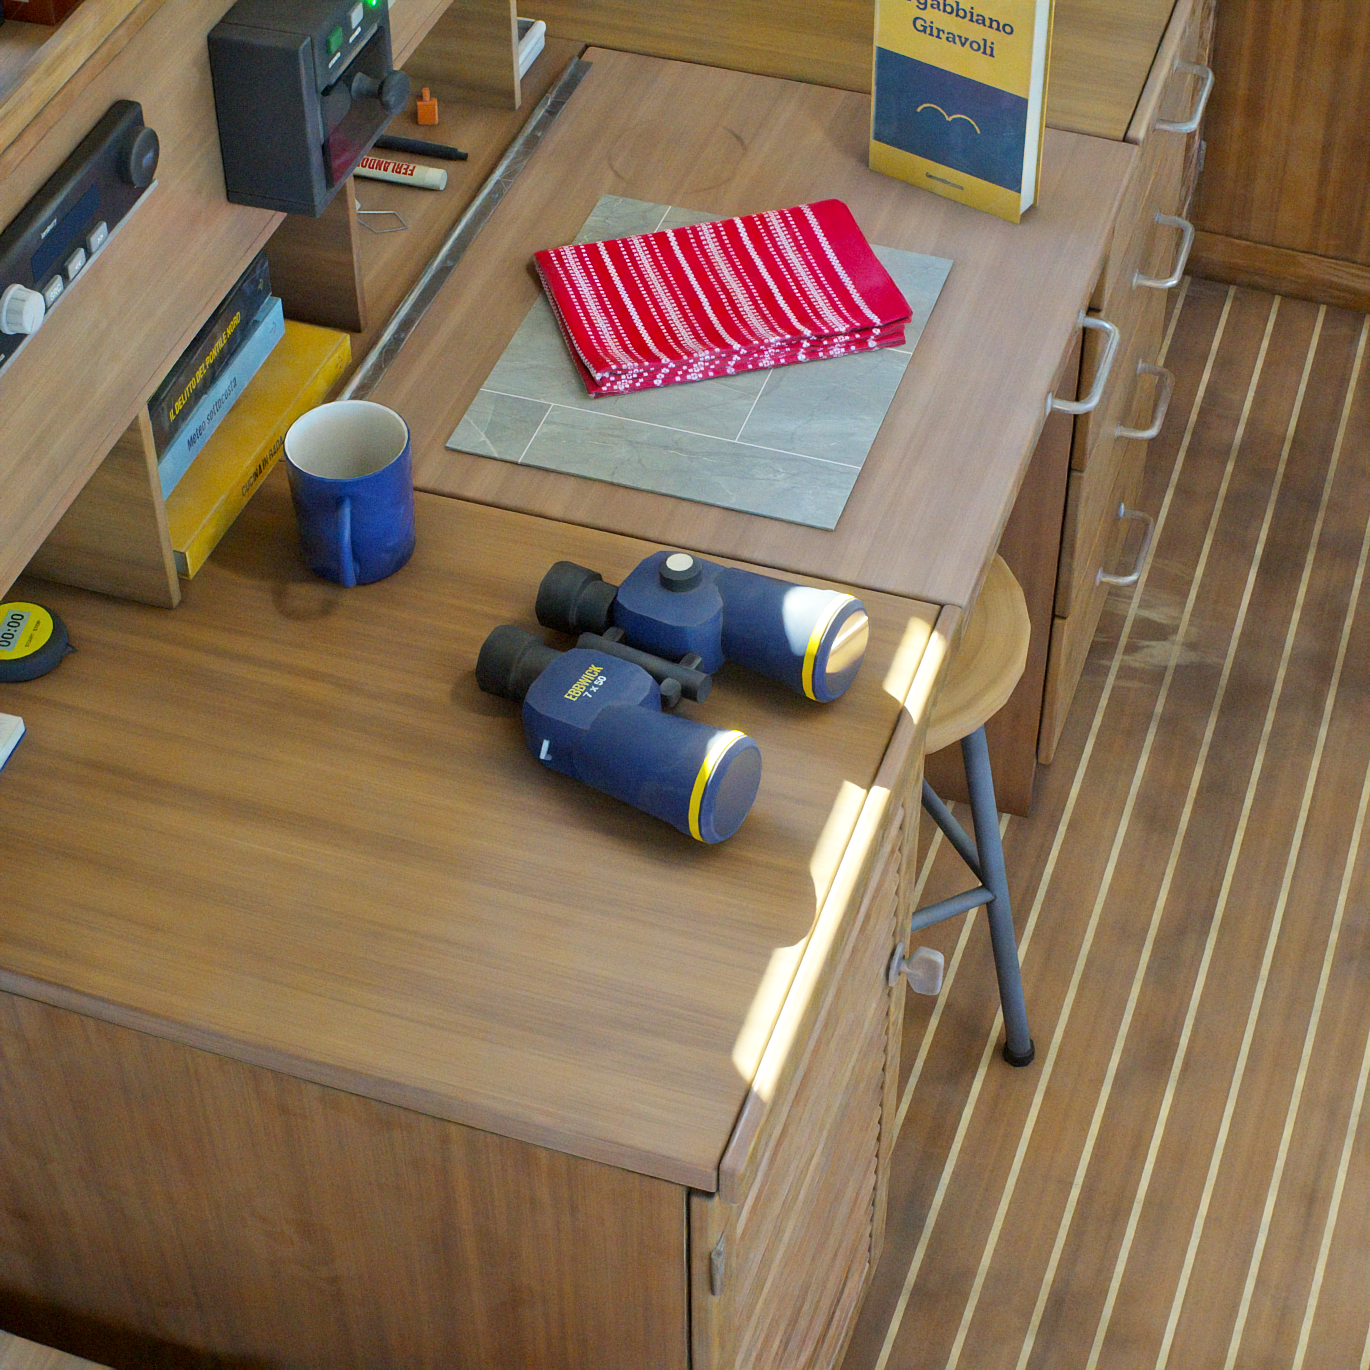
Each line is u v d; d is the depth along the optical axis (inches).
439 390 75.04
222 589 69.52
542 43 86.98
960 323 76.98
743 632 65.68
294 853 63.25
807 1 89.32
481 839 63.52
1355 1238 92.25
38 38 57.98
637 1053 59.16
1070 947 101.63
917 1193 93.98
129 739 65.84
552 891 62.41
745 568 69.90
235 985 60.51
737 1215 61.61
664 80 85.93
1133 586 115.33
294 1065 59.42
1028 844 105.23
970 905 91.76
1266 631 113.37
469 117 84.55
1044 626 99.03
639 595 66.17
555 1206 59.92
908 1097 96.89
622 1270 60.89
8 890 62.46
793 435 73.39
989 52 76.96
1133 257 93.52
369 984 60.53
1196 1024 98.99
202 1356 70.98
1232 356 126.29
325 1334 67.72
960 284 78.26
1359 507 118.84
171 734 65.95
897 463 72.73
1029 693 101.57
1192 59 98.73
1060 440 92.93
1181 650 112.61
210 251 66.14
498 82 84.16
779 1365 73.46
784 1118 64.58
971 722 82.87
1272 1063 97.67
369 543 68.52
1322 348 126.75
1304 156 124.04
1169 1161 94.74
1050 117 84.40
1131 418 104.47
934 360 75.80
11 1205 68.67
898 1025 79.39
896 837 71.76
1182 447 121.68
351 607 69.01
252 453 71.80
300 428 68.65
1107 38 87.75
